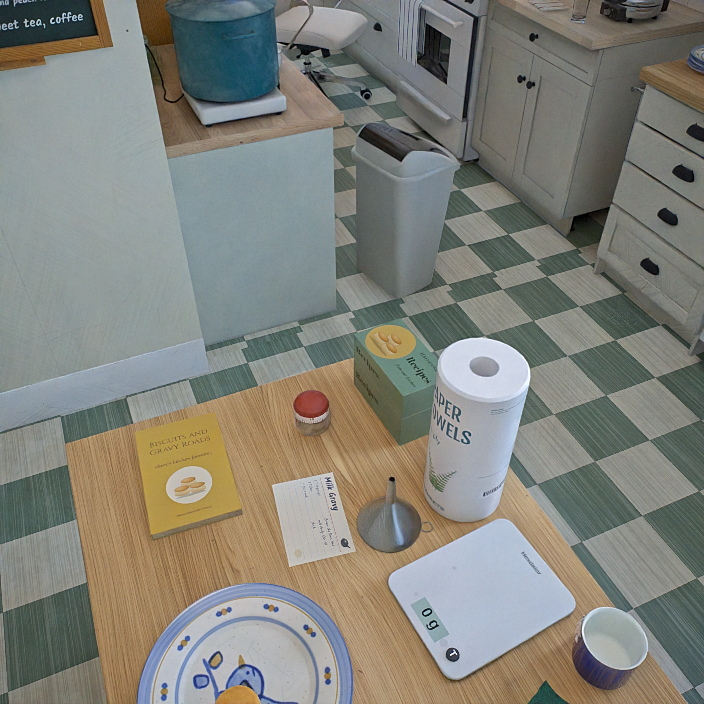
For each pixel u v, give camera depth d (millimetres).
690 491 2194
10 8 1614
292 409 1240
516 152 3333
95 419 2418
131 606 966
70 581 1966
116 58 1787
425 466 1071
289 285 2673
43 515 2128
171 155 2148
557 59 2884
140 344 2400
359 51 4670
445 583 972
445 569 988
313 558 1020
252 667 894
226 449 1172
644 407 2460
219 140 2181
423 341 2719
